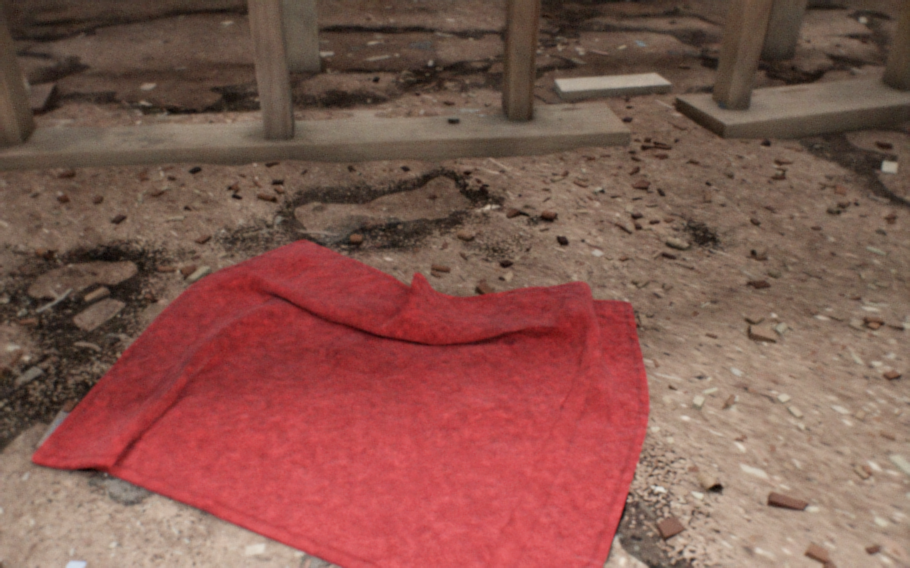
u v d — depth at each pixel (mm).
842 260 1041
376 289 946
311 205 1173
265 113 1253
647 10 2394
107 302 934
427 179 1267
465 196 1214
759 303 931
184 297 925
